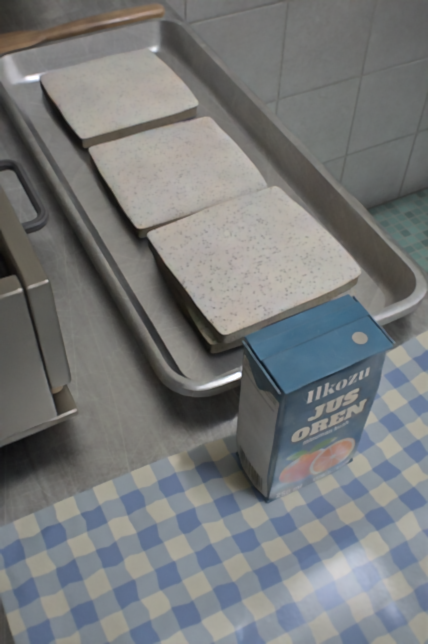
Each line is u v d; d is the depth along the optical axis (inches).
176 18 28.88
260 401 13.35
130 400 17.24
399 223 71.03
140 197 20.94
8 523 15.21
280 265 18.59
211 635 13.75
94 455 16.28
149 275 19.78
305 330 13.15
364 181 68.84
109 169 21.74
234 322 17.38
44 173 21.08
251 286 18.11
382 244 19.60
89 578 14.47
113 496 15.61
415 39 58.88
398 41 58.15
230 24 49.60
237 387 17.55
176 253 18.80
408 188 73.03
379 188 70.73
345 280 18.35
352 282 18.61
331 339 13.07
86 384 17.51
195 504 15.51
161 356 16.87
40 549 14.83
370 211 72.06
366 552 14.71
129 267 19.96
